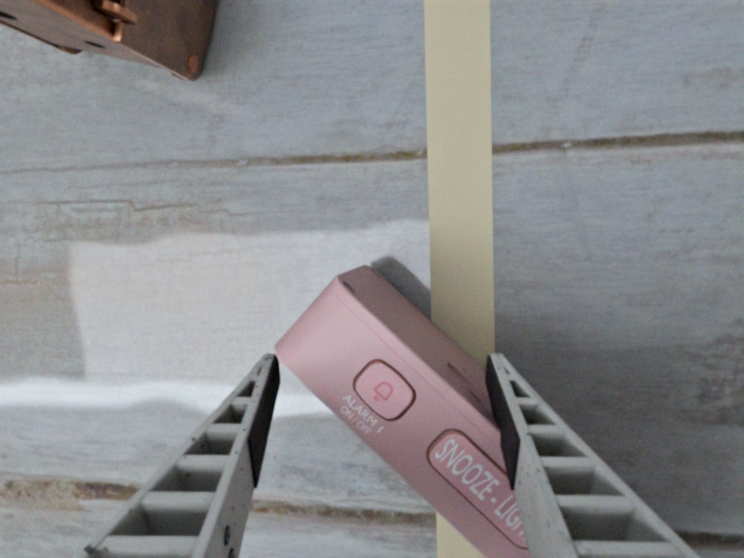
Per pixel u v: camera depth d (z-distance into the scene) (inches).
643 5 8.64
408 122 9.42
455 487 6.95
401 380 6.96
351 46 9.49
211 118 10.05
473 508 6.98
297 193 9.87
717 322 8.82
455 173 9.34
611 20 8.73
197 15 9.26
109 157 10.47
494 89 9.13
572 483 5.69
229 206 10.12
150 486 5.43
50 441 11.22
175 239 10.37
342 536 10.26
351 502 10.17
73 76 10.47
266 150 9.91
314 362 7.19
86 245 10.71
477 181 9.29
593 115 8.89
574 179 9.02
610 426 9.24
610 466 9.29
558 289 9.21
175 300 10.47
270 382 7.21
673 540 4.72
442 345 8.54
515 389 7.07
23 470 11.39
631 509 5.10
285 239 9.98
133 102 10.29
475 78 9.16
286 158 9.86
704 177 8.68
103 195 10.56
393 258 9.66
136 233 10.50
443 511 7.05
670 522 9.20
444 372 7.24
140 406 10.79
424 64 9.30
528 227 9.21
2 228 11.01
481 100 9.17
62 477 11.24
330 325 7.11
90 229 10.67
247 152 9.98
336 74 9.58
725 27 8.46
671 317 8.93
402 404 6.99
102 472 11.06
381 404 7.04
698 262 8.79
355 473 10.11
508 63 9.06
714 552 9.11
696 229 8.76
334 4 9.48
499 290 9.38
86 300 10.81
